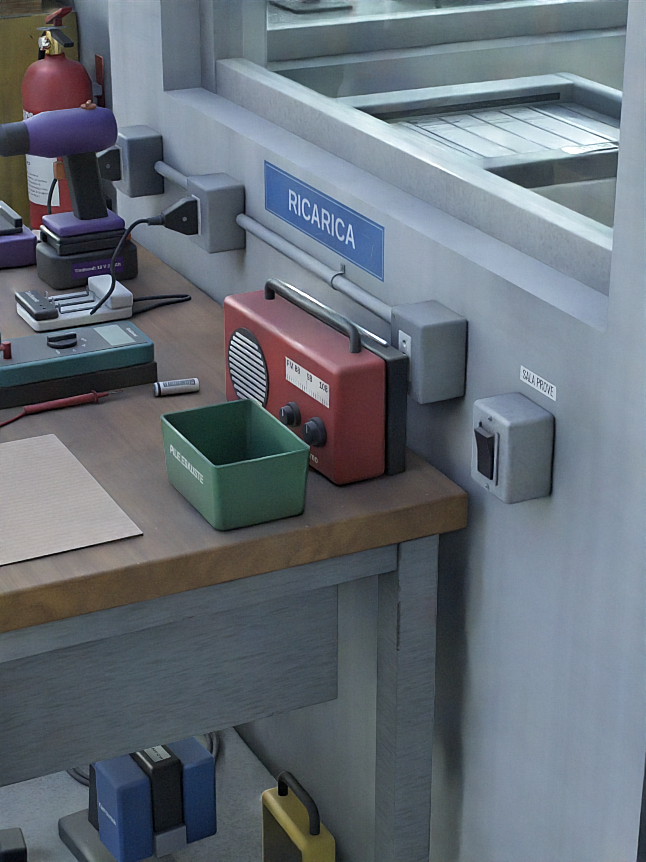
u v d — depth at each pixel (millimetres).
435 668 1948
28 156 3793
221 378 2038
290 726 2366
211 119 2245
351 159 2041
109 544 1661
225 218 2188
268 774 2338
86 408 1957
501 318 1691
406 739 1868
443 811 1993
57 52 3730
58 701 1717
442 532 1768
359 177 1992
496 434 1630
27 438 1877
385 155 1965
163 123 2397
